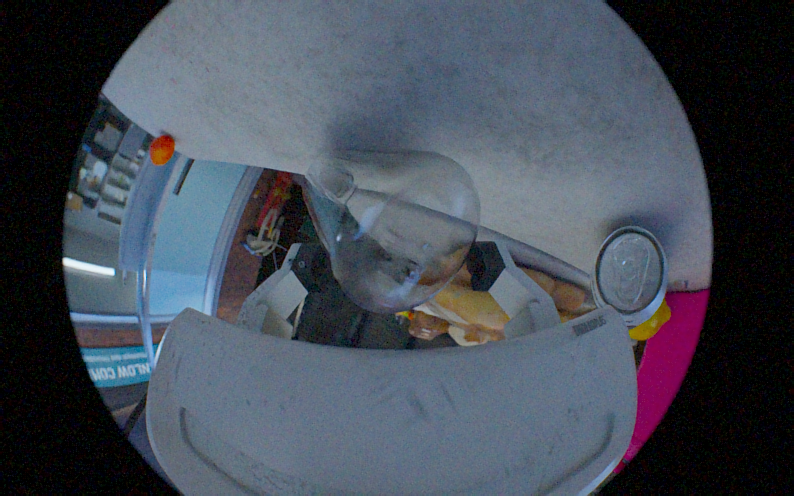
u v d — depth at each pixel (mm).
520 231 143
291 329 68
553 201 84
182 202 1084
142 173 547
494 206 126
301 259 72
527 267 238
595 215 67
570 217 86
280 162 181
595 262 66
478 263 72
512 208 116
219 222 1672
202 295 1550
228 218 1776
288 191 2679
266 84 65
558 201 81
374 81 60
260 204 2189
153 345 630
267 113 93
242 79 58
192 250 1342
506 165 80
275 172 2250
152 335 662
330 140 116
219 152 189
